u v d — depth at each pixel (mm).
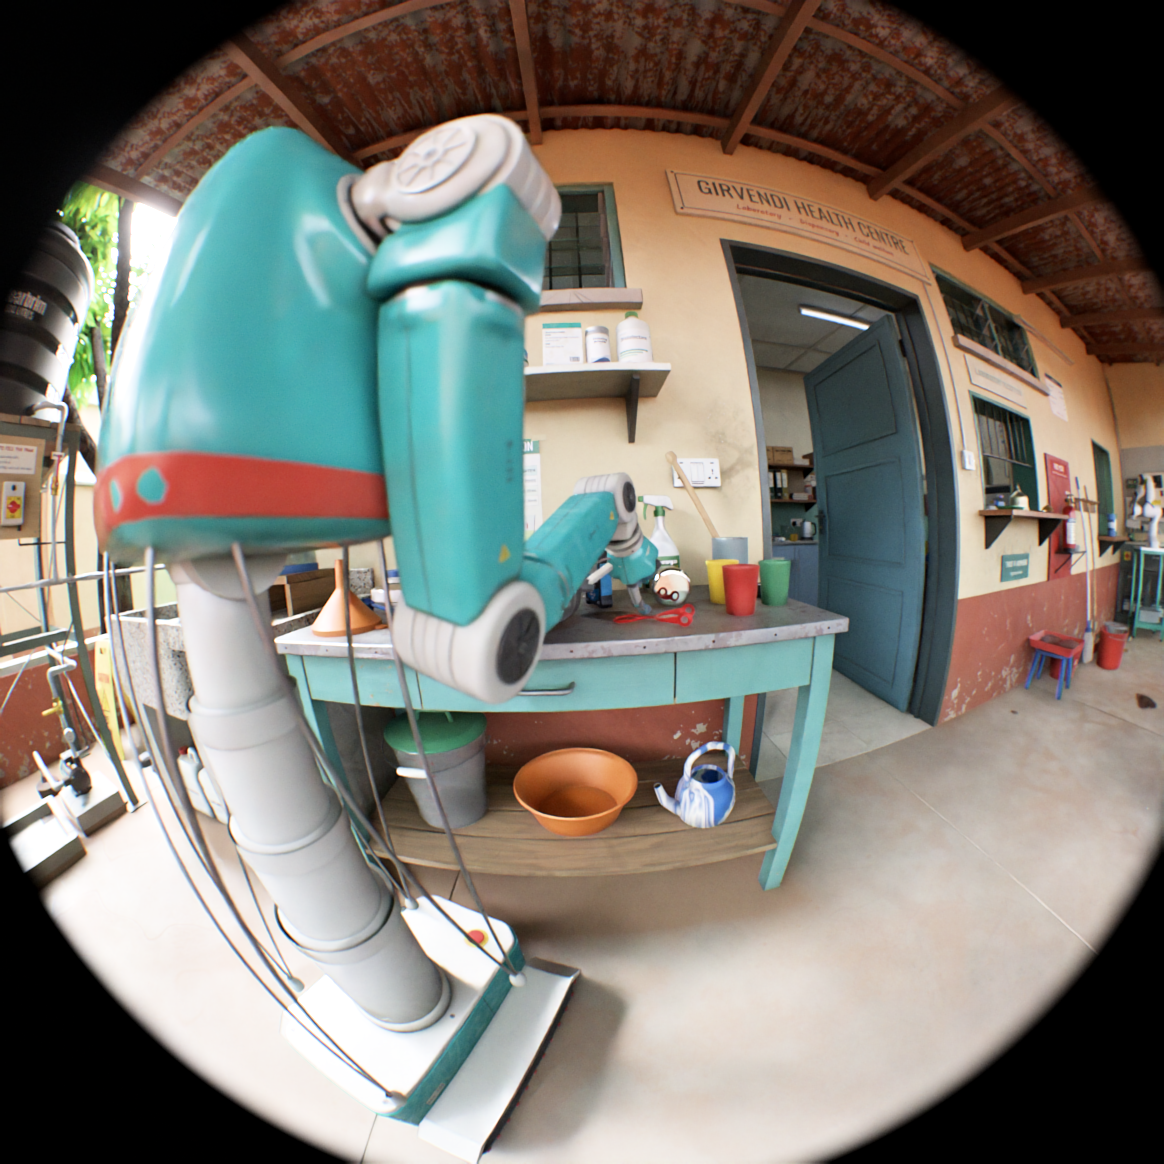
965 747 971
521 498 246
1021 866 335
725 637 594
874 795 940
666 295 1053
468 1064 217
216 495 114
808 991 356
